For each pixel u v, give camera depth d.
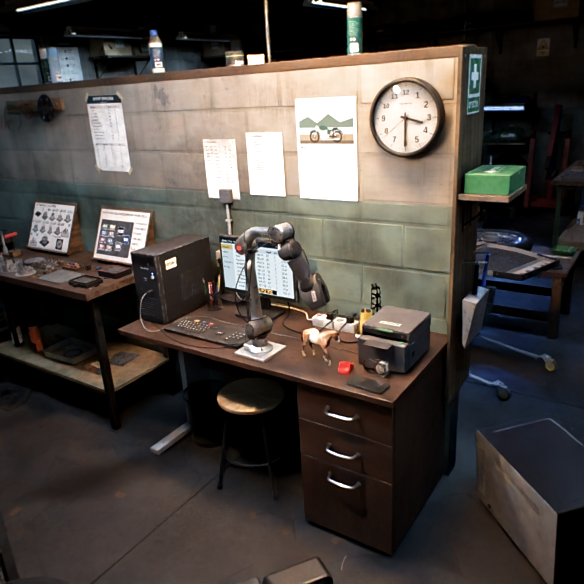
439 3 7.872
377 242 2.547
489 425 3.111
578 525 2.005
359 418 2.133
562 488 2.079
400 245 2.489
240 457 2.980
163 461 2.989
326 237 2.690
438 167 2.287
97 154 3.410
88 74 8.182
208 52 9.798
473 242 2.459
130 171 3.296
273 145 2.686
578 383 3.464
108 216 3.462
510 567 2.214
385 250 2.538
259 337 2.383
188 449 3.075
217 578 2.252
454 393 2.559
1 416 3.522
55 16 7.619
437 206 2.342
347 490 2.287
